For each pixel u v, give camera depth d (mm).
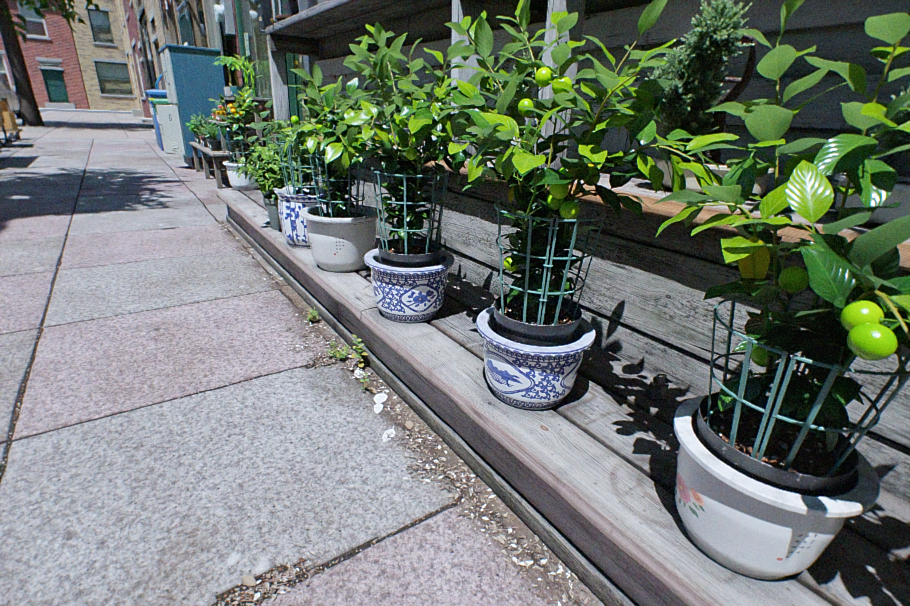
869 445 709
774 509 489
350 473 960
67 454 976
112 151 6574
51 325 1523
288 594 717
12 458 958
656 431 803
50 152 6117
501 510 887
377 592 726
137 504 863
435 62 1895
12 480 904
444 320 1196
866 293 399
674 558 570
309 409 1158
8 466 938
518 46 837
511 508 882
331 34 2600
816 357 491
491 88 856
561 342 804
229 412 1133
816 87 897
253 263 2205
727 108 516
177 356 1370
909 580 556
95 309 1649
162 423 1083
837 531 503
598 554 727
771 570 524
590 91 701
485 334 811
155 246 2392
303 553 783
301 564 766
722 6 728
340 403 1188
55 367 1285
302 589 725
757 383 524
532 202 751
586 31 1290
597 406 866
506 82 807
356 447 1035
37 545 776
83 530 806
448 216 1530
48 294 1759
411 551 797
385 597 719
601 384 946
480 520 862
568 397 890
